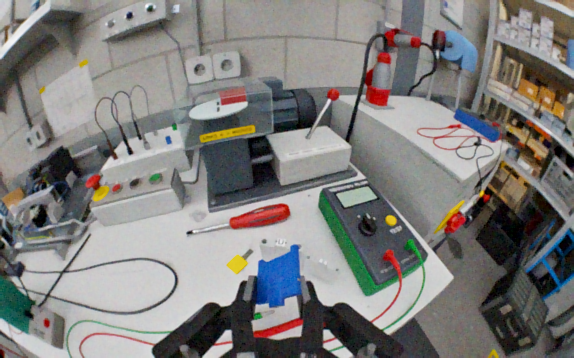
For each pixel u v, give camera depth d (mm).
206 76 497
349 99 599
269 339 80
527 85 1214
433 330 691
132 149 403
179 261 252
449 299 822
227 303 210
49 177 242
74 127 382
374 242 235
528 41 349
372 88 521
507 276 661
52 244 177
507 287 542
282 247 223
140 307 178
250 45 523
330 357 66
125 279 206
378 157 493
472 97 1160
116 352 107
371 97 540
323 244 291
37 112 241
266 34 516
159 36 389
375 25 594
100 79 363
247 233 306
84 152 382
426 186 355
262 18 477
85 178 368
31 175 201
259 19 477
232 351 67
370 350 67
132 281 207
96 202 249
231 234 303
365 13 551
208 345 81
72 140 400
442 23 645
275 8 467
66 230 218
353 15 548
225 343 162
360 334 80
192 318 84
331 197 305
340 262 264
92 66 321
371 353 66
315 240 297
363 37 618
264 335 172
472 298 768
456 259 1050
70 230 233
